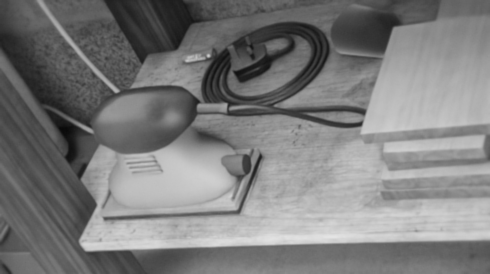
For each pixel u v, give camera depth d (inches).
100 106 45.15
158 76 55.26
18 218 46.90
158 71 55.63
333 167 44.26
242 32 55.10
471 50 41.58
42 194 45.58
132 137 43.26
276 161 46.10
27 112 45.12
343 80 48.48
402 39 43.96
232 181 44.83
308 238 42.19
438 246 50.26
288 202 43.79
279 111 42.35
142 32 56.28
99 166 51.32
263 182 45.38
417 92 41.01
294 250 53.94
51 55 66.65
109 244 46.98
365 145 44.49
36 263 59.07
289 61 51.37
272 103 49.11
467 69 40.83
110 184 46.93
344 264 51.82
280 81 50.45
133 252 59.02
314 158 45.19
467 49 41.74
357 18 48.26
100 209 47.64
